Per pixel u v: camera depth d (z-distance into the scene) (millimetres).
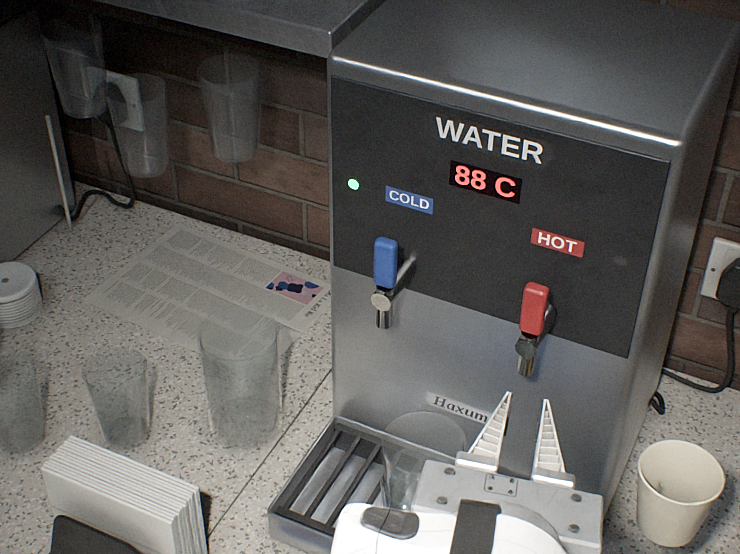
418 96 1006
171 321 1511
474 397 1207
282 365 1448
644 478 988
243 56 1494
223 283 1574
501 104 975
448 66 1009
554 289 1064
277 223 1652
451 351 1182
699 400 1409
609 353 1086
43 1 1599
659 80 994
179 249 1633
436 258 1108
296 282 1578
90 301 1541
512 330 1125
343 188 1108
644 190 956
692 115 951
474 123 993
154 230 1668
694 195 1104
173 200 1725
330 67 1034
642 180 951
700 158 1050
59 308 1529
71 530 1146
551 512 625
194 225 1678
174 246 1638
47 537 1234
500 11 1095
